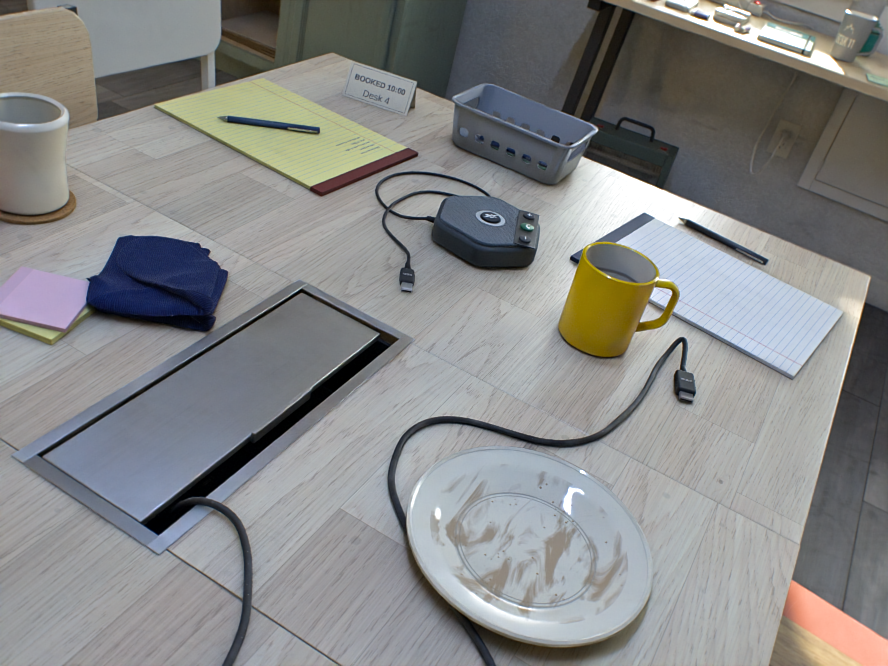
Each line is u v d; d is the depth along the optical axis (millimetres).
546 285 1032
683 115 2943
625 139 2792
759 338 1028
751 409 914
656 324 949
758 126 2842
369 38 2863
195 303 807
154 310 804
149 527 756
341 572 631
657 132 3009
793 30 2488
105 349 772
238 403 754
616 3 2437
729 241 1227
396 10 2786
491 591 640
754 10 2597
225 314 851
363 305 915
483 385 848
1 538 593
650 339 984
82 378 736
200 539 628
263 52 3163
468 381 848
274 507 667
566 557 682
